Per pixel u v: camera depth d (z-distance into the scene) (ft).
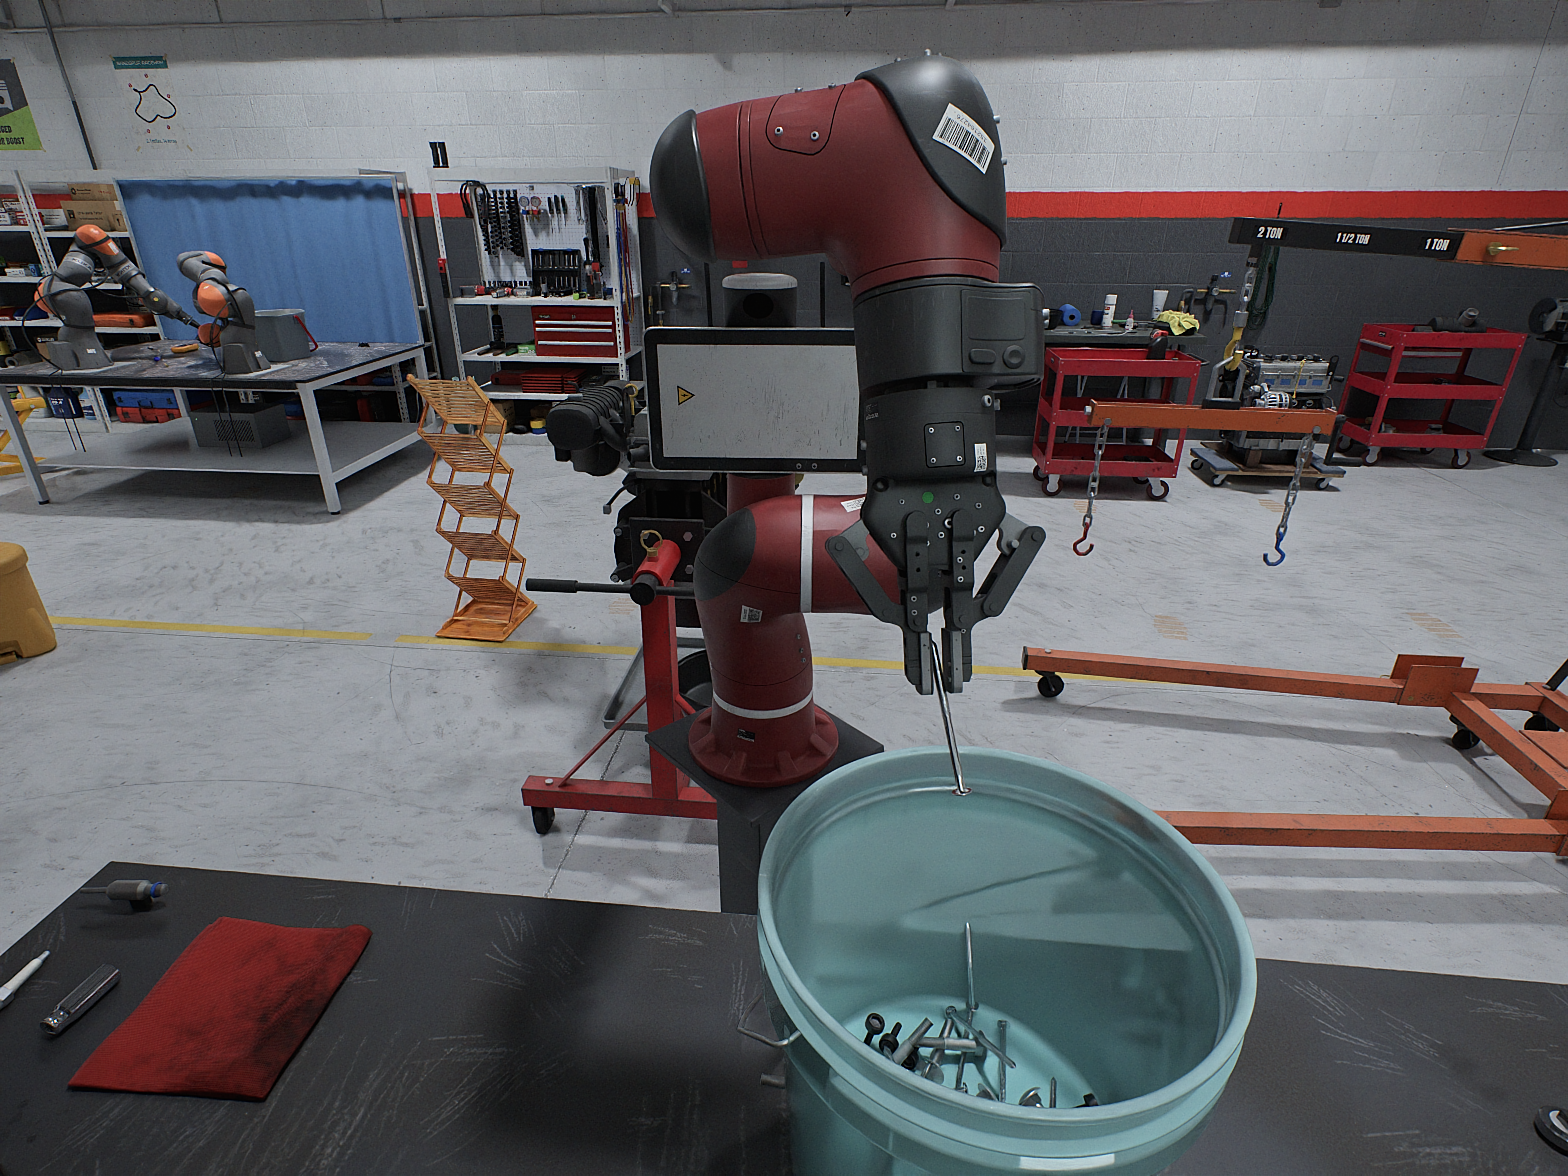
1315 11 16.455
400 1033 2.457
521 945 2.751
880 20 17.298
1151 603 11.879
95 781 8.192
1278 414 6.606
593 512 15.446
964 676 1.584
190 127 19.677
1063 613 11.586
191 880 3.017
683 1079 2.327
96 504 15.872
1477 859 7.205
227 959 2.671
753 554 2.884
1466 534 14.390
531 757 8.549
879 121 1.409
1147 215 18.293
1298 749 8.671
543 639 10.891
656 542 6.694
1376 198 17.690
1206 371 19.540
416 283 20.669
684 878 7.003
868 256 1.468
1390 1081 2.321
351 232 17.249
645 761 8.486
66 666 10.252
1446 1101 2.269
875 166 1.421
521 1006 2.540
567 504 15.864
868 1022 2.331
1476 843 6.715
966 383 1.513
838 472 3.111
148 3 18.648
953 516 1.520
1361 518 15.135
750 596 2.983
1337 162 17.491
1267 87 17.068
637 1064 2.368
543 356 18.986
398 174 19.081
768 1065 2.365
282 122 19.409
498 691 9.718
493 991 2.589
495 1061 2.376
